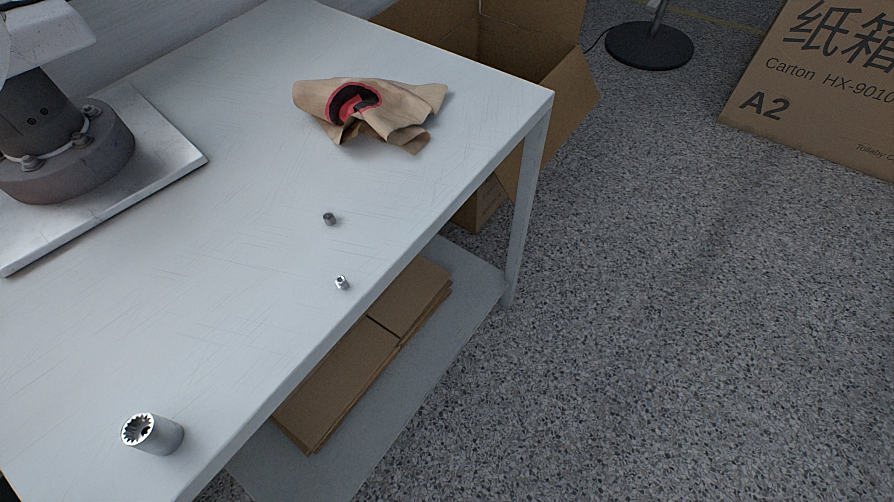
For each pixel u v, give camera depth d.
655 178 1.588
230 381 0.435
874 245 1.389
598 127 1.762
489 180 1.320
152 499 0.377
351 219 0.553
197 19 0.840
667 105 1.829
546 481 1.032
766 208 1.490
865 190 1.523
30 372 0.448
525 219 0.938
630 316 1.272
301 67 0.757
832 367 1.167
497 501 1.011
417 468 1.057
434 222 0.549
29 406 0.427
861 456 1.041
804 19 1.375
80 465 0.394
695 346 1.213
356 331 1.036
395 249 0.523
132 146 0.616
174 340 0.463
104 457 0.398
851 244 1.394
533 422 1.110
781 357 1.187
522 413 1.123
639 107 1.827
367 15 1.190
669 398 1.133
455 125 0.653
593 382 1.164
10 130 0.509
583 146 1.699
